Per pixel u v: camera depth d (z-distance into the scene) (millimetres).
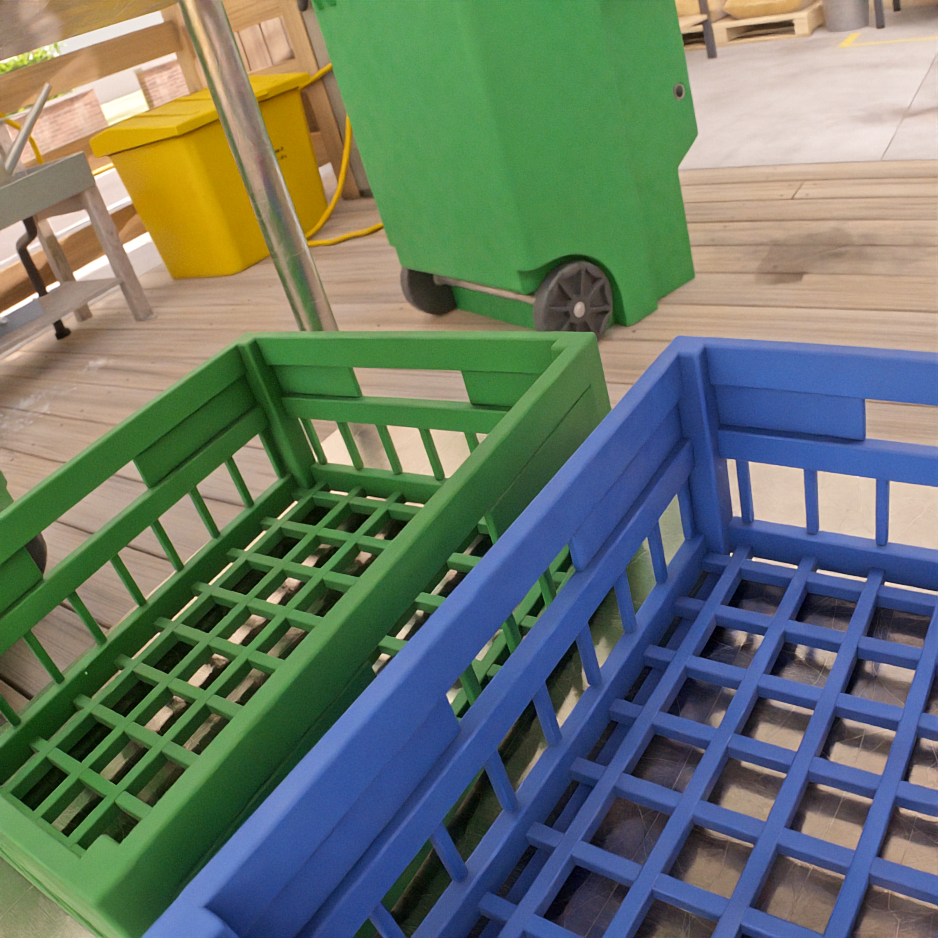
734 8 3993
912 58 2942
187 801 291
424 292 1723
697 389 490
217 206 2421
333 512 721
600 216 1375
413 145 1397
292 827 279
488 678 517
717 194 2014
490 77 1174
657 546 505
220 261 2522
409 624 603
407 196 1502
